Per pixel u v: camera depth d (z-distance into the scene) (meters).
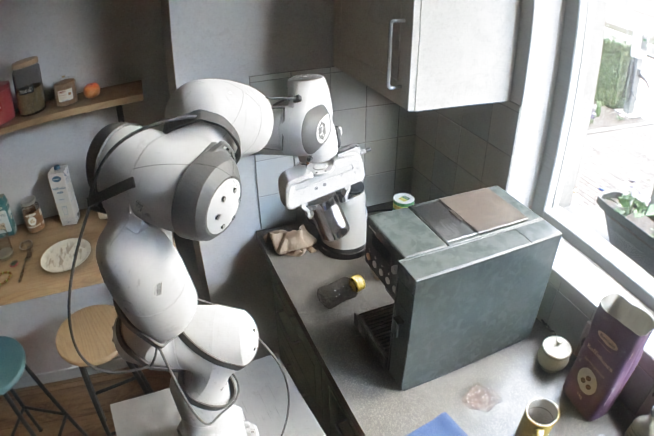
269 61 1.386
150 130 0.553
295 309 1.337
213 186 0.510
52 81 1.468
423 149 1.702
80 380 2.100
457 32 1.064
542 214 1.380
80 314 1.623
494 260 0.975
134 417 0.981
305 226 1.689
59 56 1.437
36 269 1.411
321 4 1.359
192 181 0.502
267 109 0.676
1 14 1.252
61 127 1.566
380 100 1.603
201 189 0.502
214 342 0.723
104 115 1.626
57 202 1.590
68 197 1.595
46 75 1.446
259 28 1.322
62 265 1.430
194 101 0.560
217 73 1.338
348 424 1.245
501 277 1.017
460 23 1.055
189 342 0.712
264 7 1.295
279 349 1.981
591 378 0.951
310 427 0.996
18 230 1.608
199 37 1.261
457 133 1.490
